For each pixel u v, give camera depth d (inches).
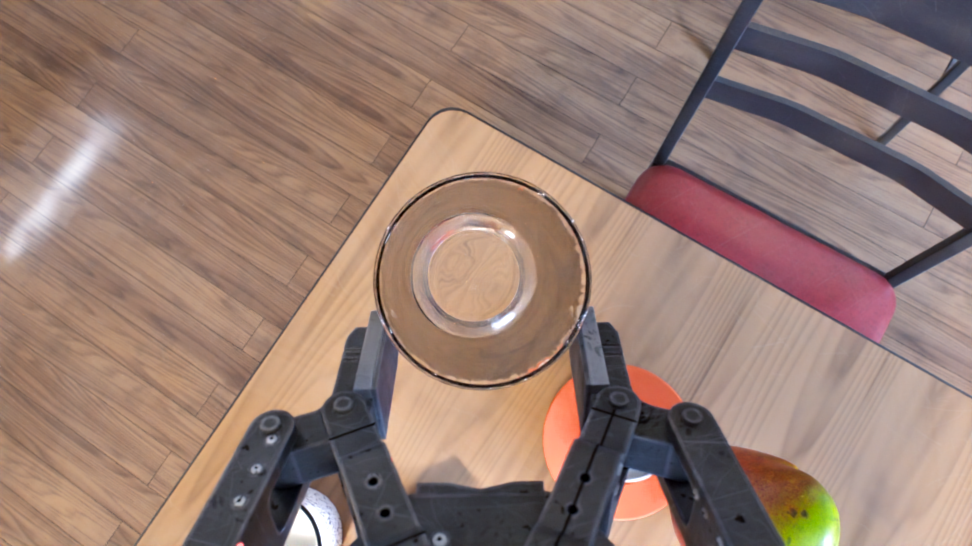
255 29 61.11
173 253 56.74
